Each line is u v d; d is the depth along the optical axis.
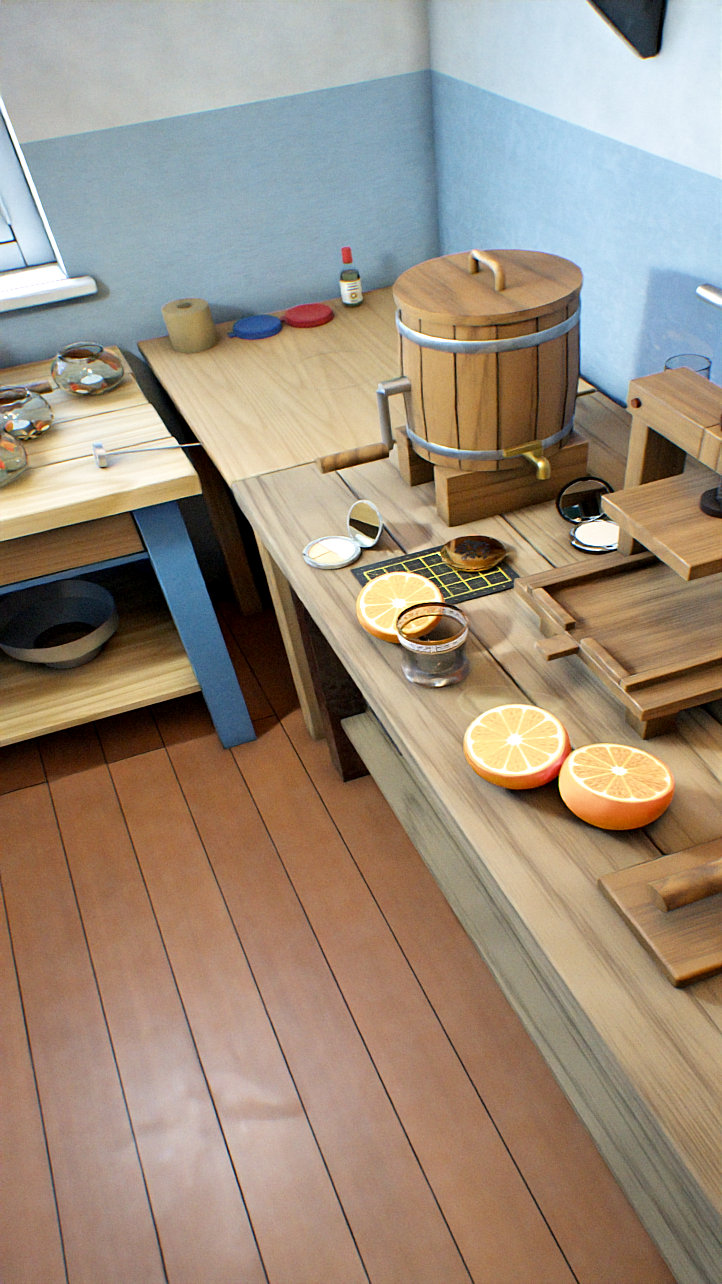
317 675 1.792
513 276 1.234
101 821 2.030
